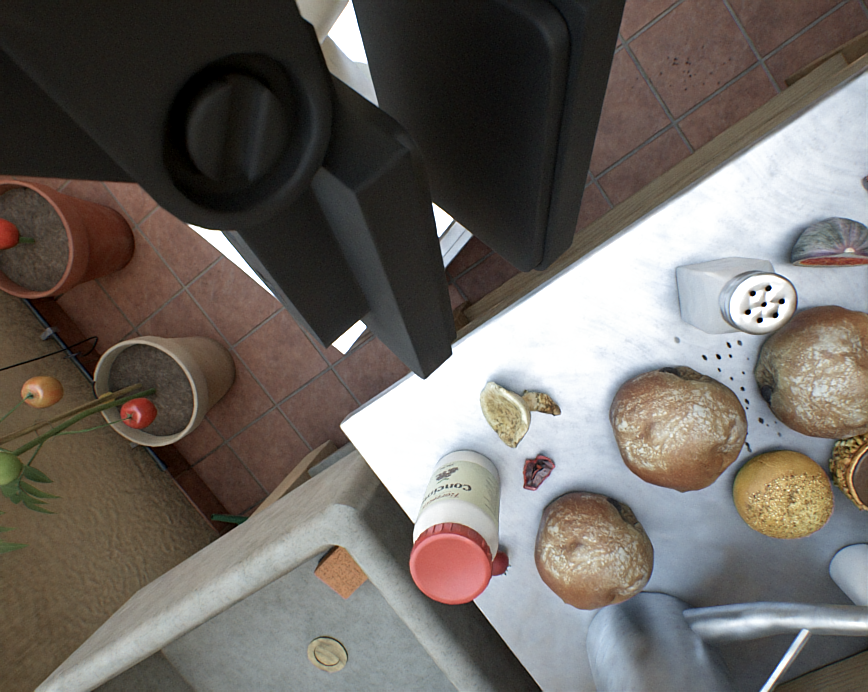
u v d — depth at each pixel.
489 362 0.451
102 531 1.193
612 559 0.414
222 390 1.343
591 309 0.428
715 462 0.391
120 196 1.354
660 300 0.419
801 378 0.372
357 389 1.387
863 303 0.399
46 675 0.952
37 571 1.036
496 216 0.069
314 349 1.378
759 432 0.433
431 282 0.051
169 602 0.602
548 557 0.438
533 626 0.506
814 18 1.059
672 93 1.125
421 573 0.357
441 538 0.348
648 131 1.148
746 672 0.486
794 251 0.381
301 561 0.546
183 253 1.366
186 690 0.790
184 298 1.395
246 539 0.642
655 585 0.478
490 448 0.469
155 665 0.774
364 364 1.368
